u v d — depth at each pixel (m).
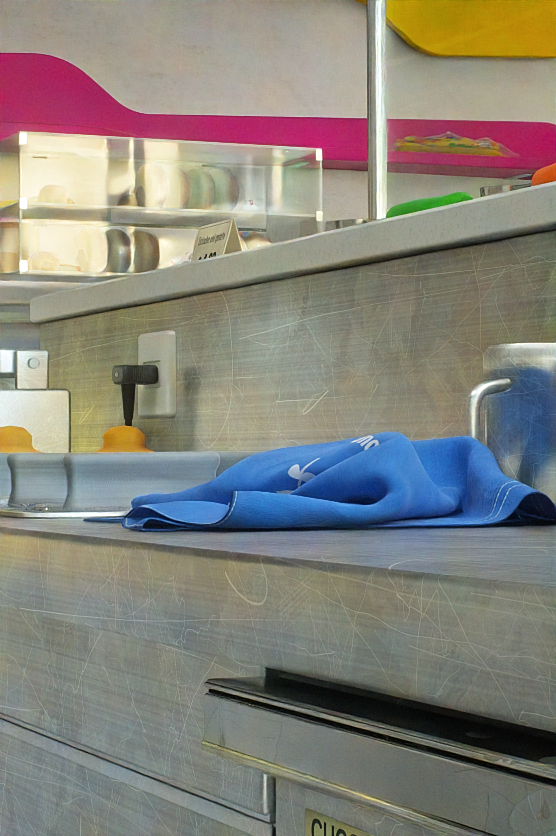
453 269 1.554
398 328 1.634
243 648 0.779
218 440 1.962
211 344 1.978
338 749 0.676
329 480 1.054
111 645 0.951
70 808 1.025
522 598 0.597
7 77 7.175
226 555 0.795
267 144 7.364
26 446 1.840
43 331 2.442
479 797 0.593
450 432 1.558
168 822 0.906
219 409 1.960
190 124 7.444
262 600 0.763
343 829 0.740
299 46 7.673
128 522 1.018
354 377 1.703
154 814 0.921
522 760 0.574
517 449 1.194
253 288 1.889
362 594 0.689
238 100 7.571
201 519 1.004
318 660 0.720
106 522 1.120
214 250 2.183
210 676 0.845
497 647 0.610
